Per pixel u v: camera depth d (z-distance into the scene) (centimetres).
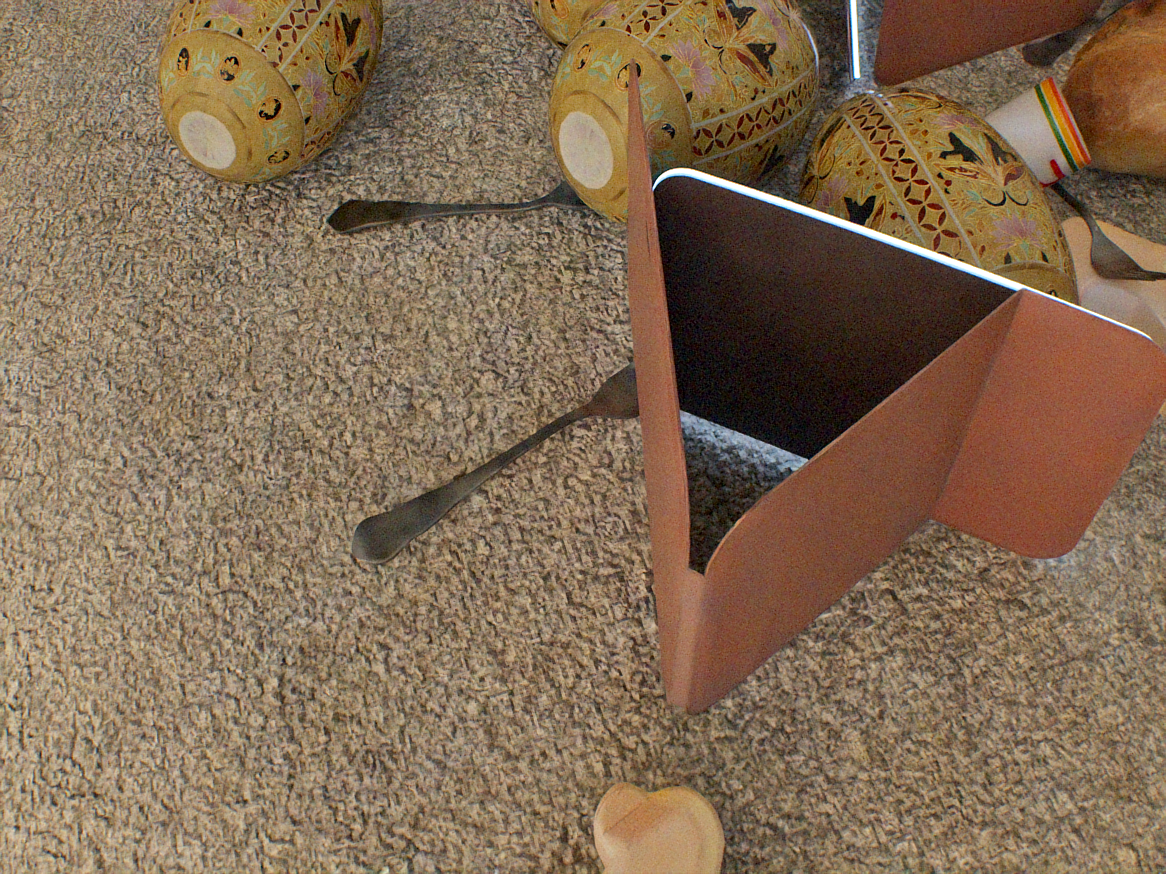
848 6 49.0
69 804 35.2
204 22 44.4
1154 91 43.3
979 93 52.8
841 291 33.3
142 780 35.6
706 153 40.9
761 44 41.5
